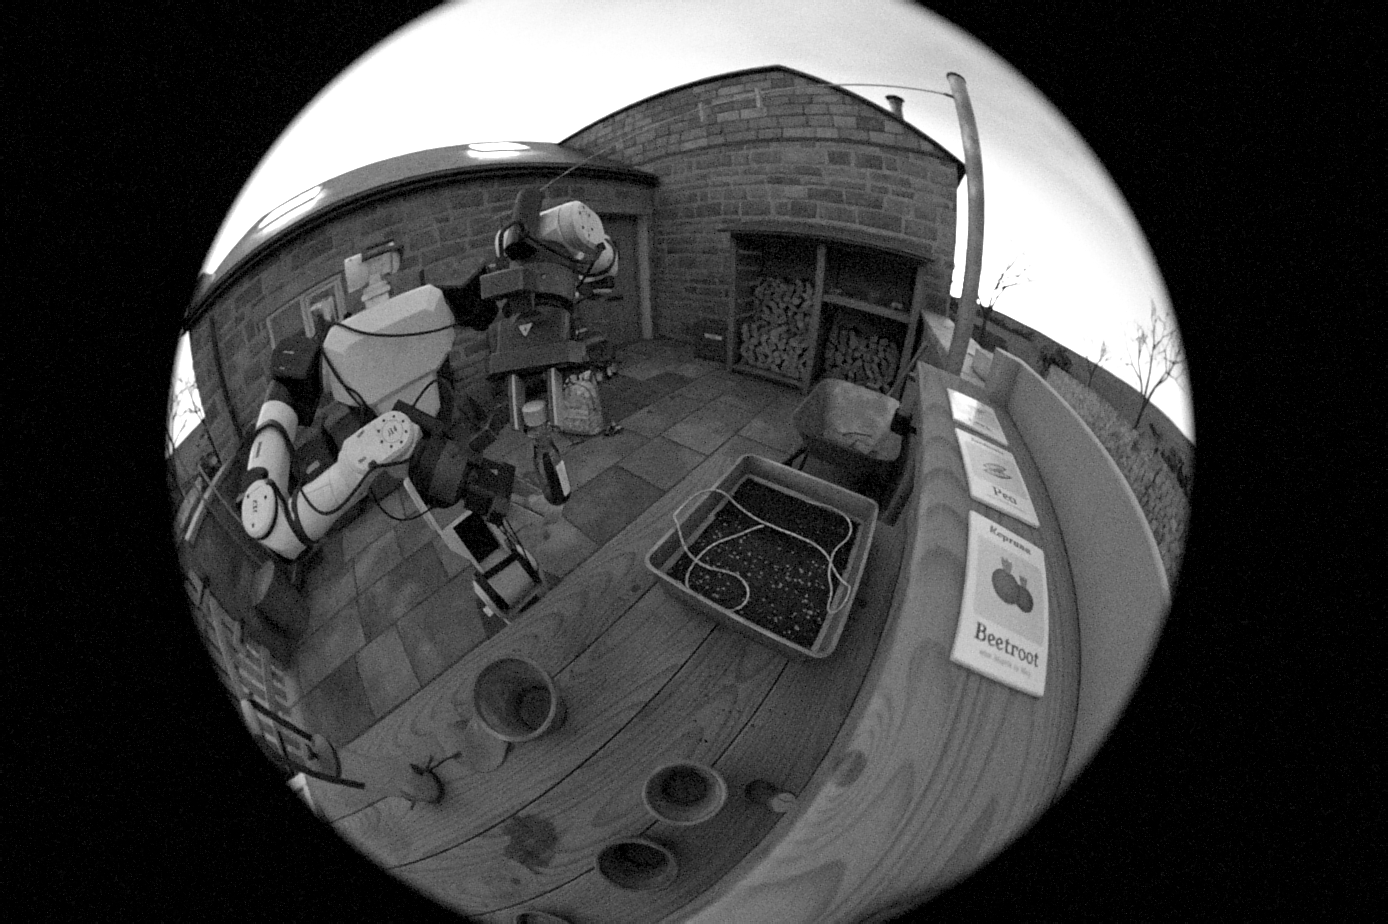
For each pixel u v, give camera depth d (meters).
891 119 1.214
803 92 1.493
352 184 0.891
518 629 0.424
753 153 2.393
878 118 1.296
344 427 1.364
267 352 0.708
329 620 0.855
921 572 0.118
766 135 2.143
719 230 2.509
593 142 3.287
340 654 0.724
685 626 0.447
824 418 1.931
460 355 2.557
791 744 0.275
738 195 2.854
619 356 4.139
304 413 0.253
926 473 0.179
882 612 0.426
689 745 0.289
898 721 0.065
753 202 2.812
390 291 1.659
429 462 0.331
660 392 3.136
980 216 0.260
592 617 0.456
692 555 0.520
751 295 3.244
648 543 0.587
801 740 0.277
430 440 0.341
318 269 0.902
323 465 1.250
